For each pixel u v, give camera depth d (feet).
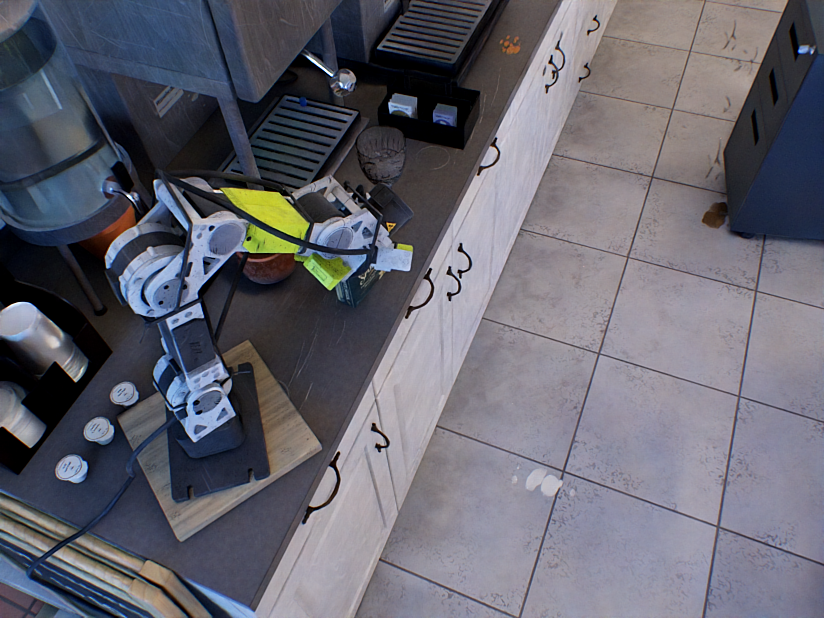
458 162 4.054
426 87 4.242
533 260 7.383
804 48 5.597
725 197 7.737
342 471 3.674
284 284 3.597
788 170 6.453
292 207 2.449
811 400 6.225
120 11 2.938
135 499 2.955
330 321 3.439
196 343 2.437
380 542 5.188
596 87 9.017
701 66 9.129
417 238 3.725
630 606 5.317
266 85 3.073
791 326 6.695
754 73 8.974
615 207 7.755
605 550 5.573
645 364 6.553
